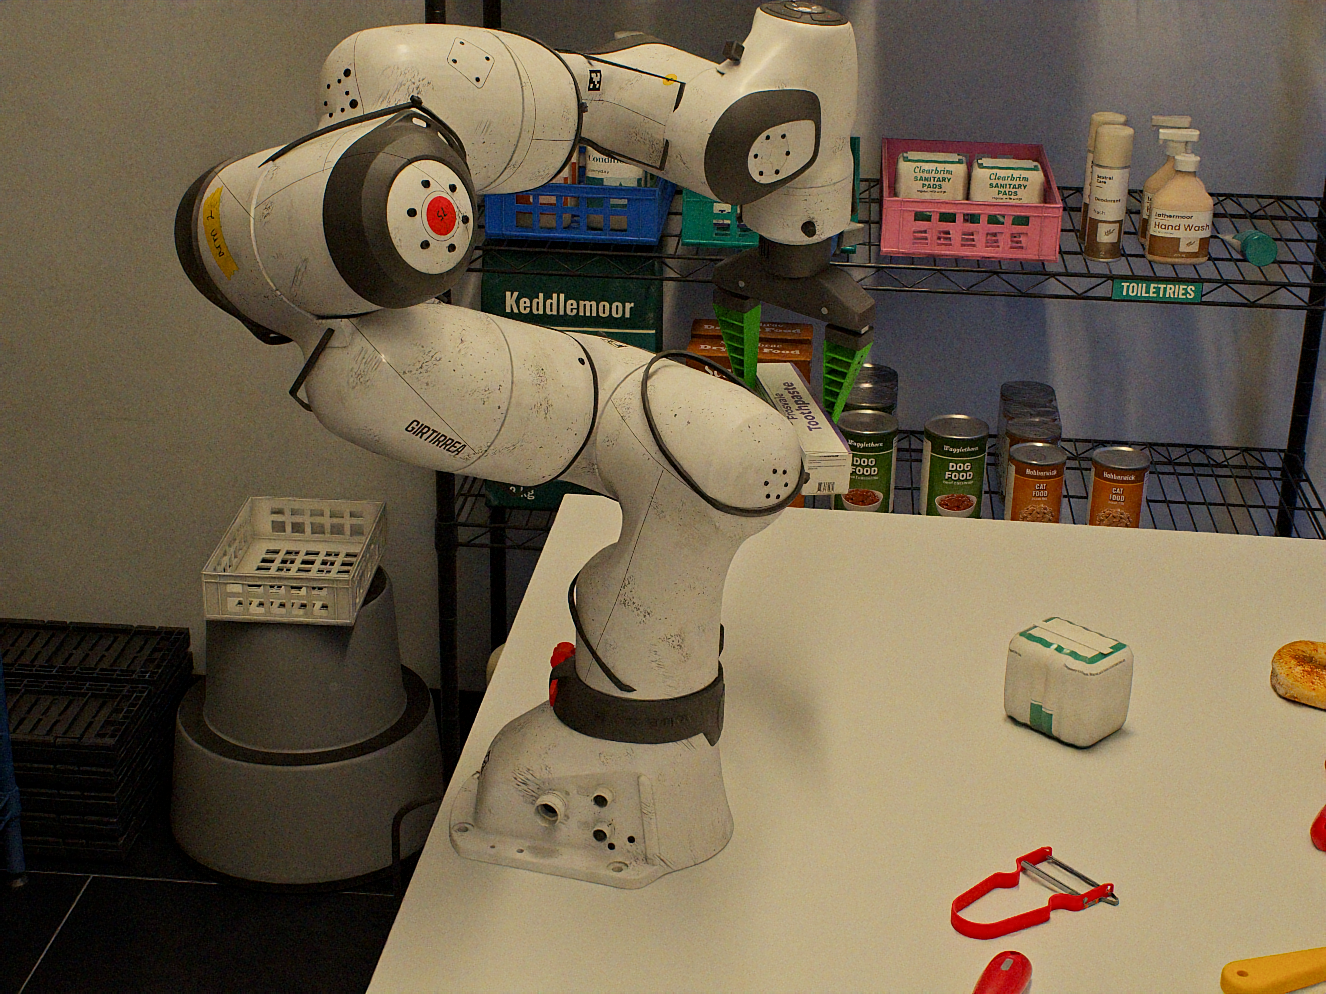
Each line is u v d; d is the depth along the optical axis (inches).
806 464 66.79
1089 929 61.77
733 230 104.96
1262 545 87.75
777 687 75.26
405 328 52.63
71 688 126.36
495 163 54.80
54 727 123.54
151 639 133.02
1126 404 124.53
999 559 85.89
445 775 116.82
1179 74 116.97
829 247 67.77
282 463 130.70
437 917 61.63
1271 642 79.42
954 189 108.33
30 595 135.79
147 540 133.55
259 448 130.45
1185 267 121.09
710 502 57.57
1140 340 122.97
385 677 122.03
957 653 78.03
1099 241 104.30
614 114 63.92
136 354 128.76
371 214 48.86
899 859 65.03
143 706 125.19
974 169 107.74
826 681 75.76
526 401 54.86
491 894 62.79
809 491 67.25
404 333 52.53
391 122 50.65
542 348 55.82
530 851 64.31
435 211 49.55
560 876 63.73
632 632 61.60
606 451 59.77
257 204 51.02
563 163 57.02
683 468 57.76
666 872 63.96
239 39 120.77
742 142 61.48
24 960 114.42
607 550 62.91
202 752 120.25
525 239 108.38
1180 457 124.05
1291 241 110.01
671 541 59.41
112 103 122.86
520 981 58.85
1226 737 72.58
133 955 115.07
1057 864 64.95
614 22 118.56
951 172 108.00
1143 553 86.75
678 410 58.34
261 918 118.55
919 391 125.33
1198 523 127.00
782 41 62.74
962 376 124.75
